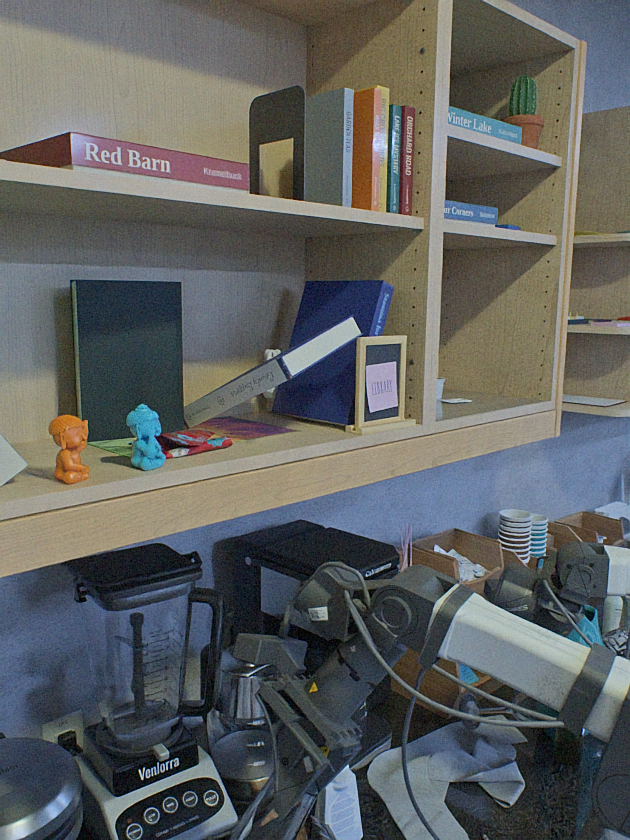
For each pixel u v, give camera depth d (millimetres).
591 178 2071
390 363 1232
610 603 1787
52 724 1197
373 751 1301
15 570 793
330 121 1138
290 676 793
